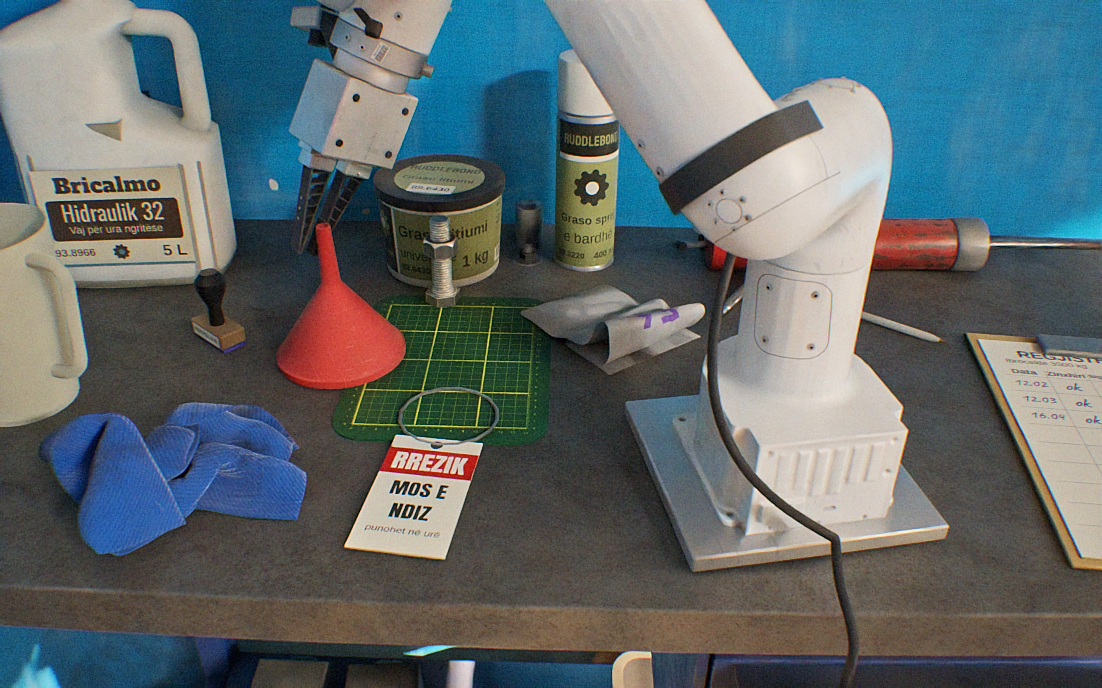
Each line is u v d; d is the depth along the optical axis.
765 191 0.501
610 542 0.673
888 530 0.662
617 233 1.112
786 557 0.653
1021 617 0.616
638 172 1.103
